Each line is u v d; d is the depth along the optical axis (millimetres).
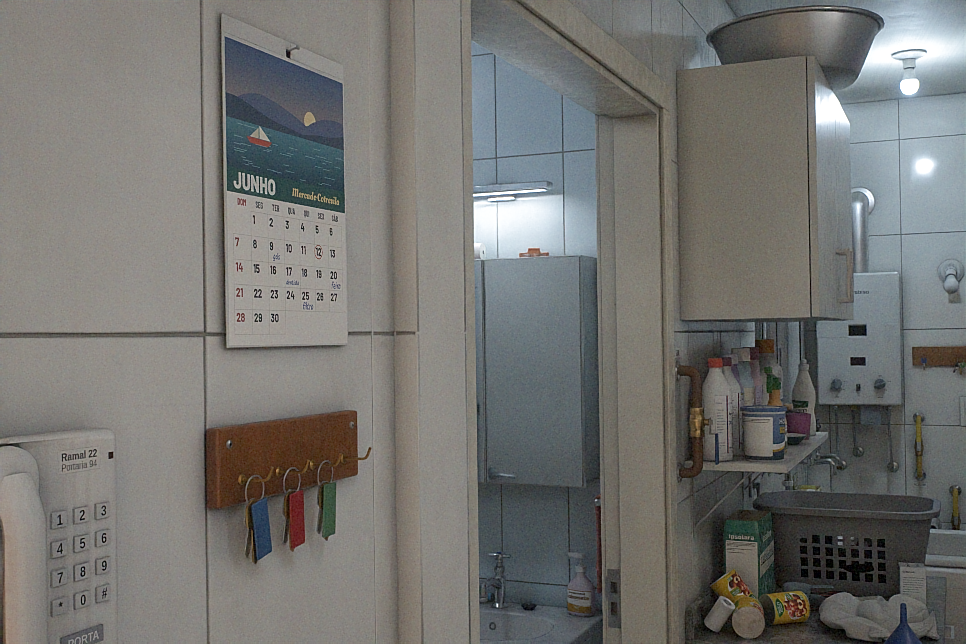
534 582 3050
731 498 3123
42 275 777
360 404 1190
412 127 1254
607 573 2464
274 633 1032
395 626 1253
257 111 1012
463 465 1362
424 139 1278
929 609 2807
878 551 2974
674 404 2461
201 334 943
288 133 1059
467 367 1422
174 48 915
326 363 1127
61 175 796
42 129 780
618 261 2446
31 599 681
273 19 1049
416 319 1251
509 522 3079
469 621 1370
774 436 2547
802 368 3193
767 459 2547
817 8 2552
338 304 1137
